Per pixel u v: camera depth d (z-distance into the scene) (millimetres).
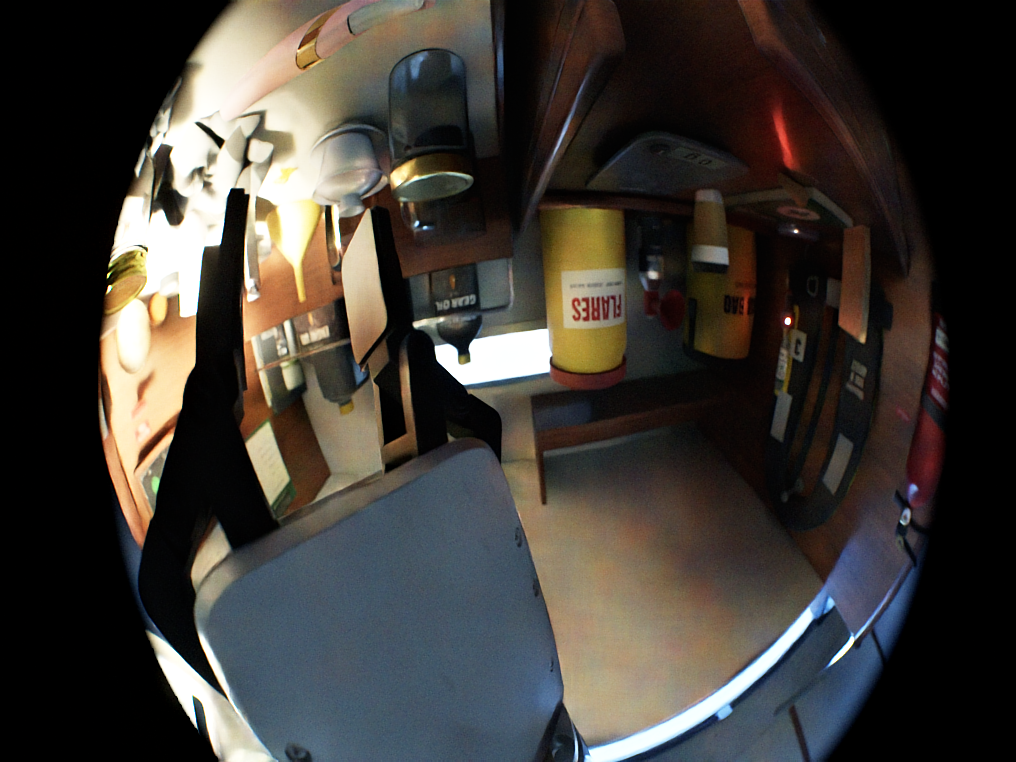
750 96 67
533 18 111
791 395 402
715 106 93
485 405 107
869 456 173
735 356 510
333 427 795
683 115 118
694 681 268
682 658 314
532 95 173
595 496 728
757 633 276
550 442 653
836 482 246
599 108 131
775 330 486
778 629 252
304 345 516
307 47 53
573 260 445
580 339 488
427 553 52
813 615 311
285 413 641
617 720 258
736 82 63
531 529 655
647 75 88
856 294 143
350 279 78
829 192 102
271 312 439
